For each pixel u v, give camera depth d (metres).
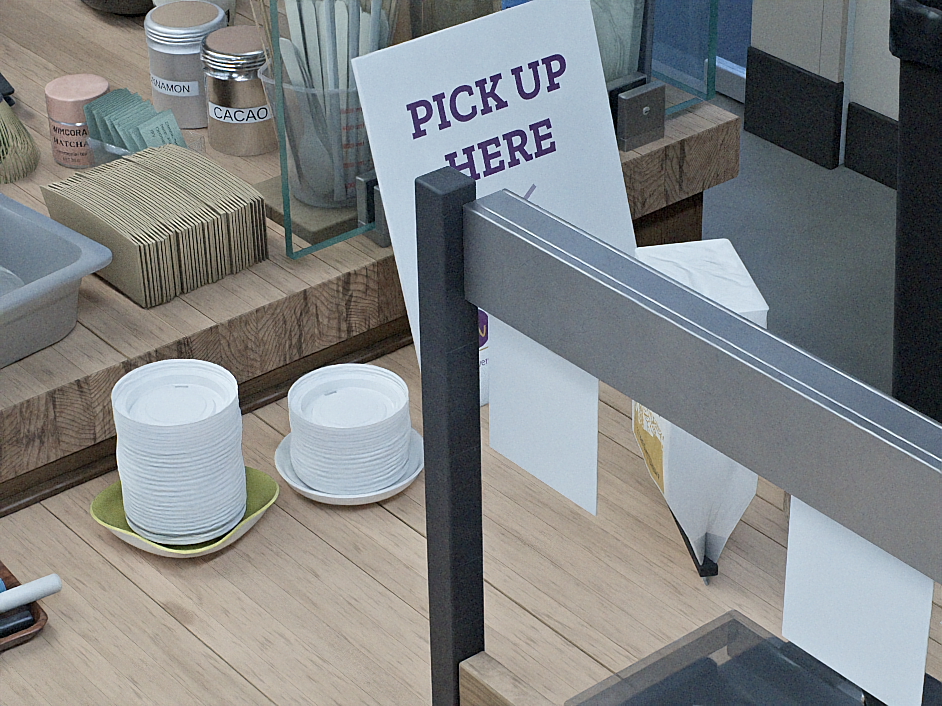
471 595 1.245
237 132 1.970
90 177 1.808
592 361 1.084
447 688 1.273
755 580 1.599
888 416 0.960
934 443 0.942
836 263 3.756
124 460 1.608
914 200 2.853
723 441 1.028
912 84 2.782
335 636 1.555
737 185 3.992
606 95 1.821
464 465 1.200
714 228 3.863
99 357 1.708
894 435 0.949
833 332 3.574
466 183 1.122
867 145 3.981
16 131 1.940
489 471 1.717
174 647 1.548
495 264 1.120
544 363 1.126
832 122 3.986
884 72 3.908
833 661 1.029
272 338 1.786
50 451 1.692
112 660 1.538
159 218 1.748
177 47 1.991
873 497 0.962
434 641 1.267
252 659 1.536
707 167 2.029
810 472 0.988
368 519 1.668
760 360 0.999
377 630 1.560
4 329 1.674
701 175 2.028
